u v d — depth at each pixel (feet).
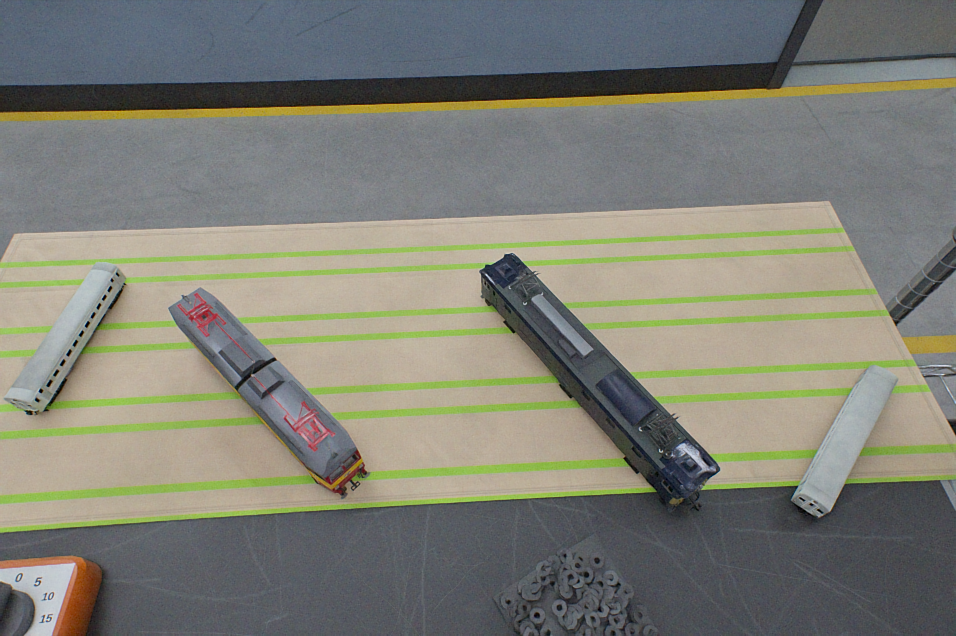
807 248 1.821
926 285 2.271
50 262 1.794
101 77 6.566
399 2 6.043
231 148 6.557
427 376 1.580
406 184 6.256
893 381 1.479
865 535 1.362
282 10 6.054
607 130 6.722
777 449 1.469
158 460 1.456
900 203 6.078
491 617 1.267
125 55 6.373
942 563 1.331
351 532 1.363
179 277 1.763
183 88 6.694
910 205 6.062
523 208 6.064
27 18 6.029
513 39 6.428
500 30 6.338
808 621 1.266
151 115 6.850
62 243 1.835
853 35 7.057
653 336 1.648
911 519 1.382
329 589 1.298
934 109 6.872
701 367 1.595
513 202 6.111
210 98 6.810
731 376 1.580
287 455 1.461
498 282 1.581
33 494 1.413
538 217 1.895
